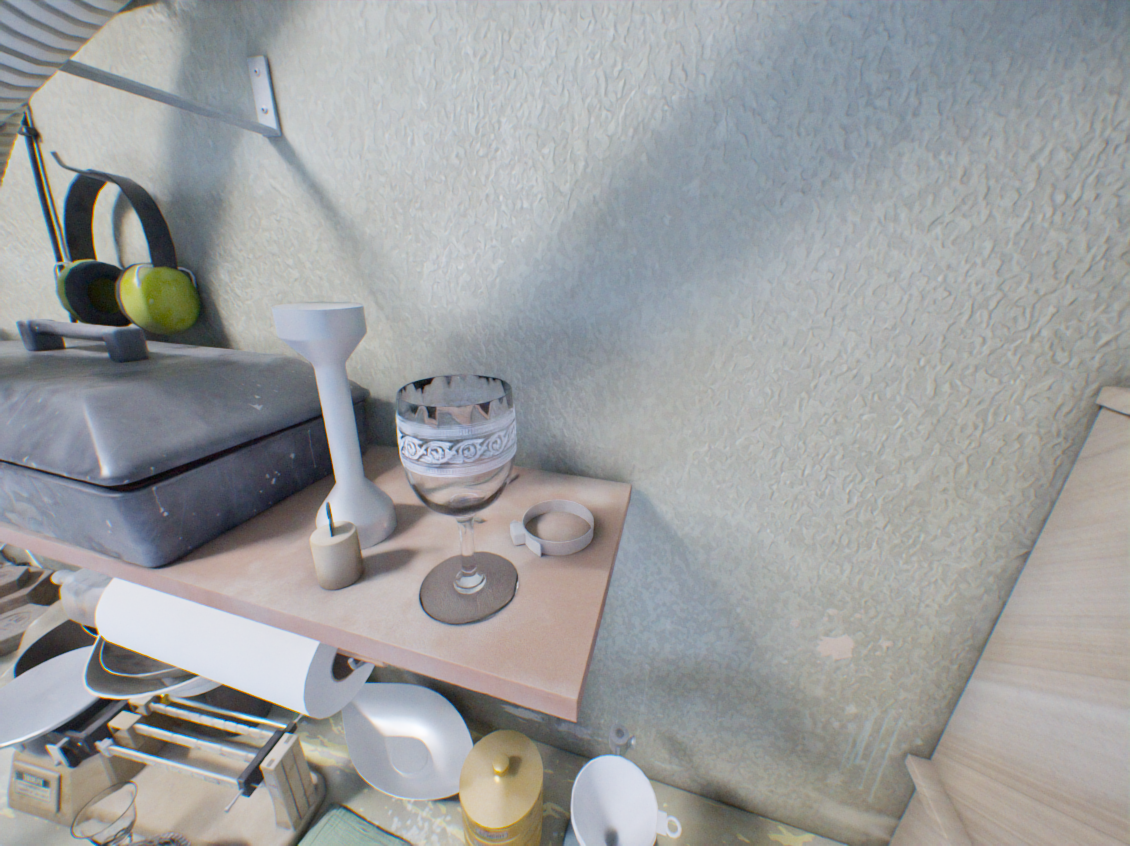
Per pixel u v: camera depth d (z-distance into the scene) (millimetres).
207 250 530
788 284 363
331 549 288
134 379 352
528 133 382
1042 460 353
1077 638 325
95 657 538
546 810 577
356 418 482
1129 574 295
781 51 315
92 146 527
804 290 361
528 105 375
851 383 374
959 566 399
